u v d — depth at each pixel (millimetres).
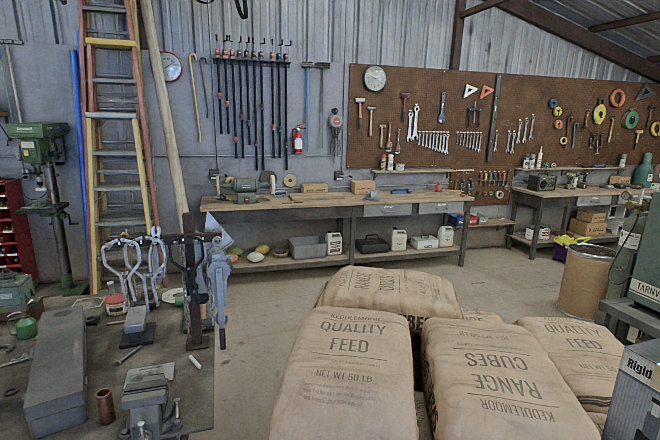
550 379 1060
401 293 1579
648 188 5693
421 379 1415
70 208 4037
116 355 1690
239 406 2496
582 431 895
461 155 5150
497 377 1049
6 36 3600
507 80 5048
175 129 4120
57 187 3682
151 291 2114
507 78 5041
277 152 4485
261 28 4186
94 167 3321
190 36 4044
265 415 2427
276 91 4305
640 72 5674
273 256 4523
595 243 6053
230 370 2843
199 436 2257
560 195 5067
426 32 4734
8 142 3737
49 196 3646
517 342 1233
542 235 5424
